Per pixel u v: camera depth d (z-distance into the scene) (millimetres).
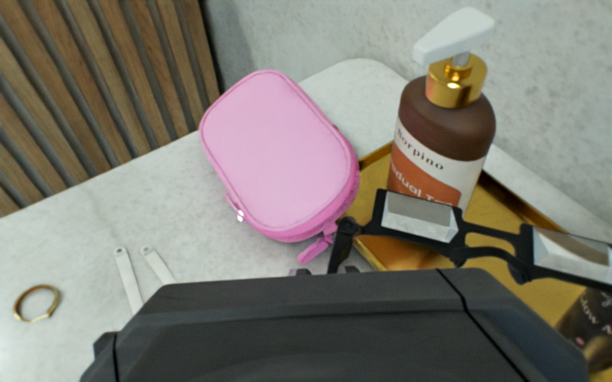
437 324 111
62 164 1015
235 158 429
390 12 524
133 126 1024
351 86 529
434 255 395
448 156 323
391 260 394
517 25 407
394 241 405
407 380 57
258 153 418
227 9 891
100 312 385
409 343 104
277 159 408
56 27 826
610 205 416
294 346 105
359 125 493
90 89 923
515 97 440
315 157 394
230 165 429
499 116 465
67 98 911
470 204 423
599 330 289
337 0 593
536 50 403
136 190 457
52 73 869
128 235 427
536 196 428
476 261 390
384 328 111
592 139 400
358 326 113
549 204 423
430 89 307
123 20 876
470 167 326
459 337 105
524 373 91
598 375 337
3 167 933
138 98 1006
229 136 442
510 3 403
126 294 393
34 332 379
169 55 986
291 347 105
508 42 420
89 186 463
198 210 439
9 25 791
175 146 489
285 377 57
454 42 270
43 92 901
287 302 123
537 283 377
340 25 612
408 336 107
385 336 107
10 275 410
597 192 420
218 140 447
